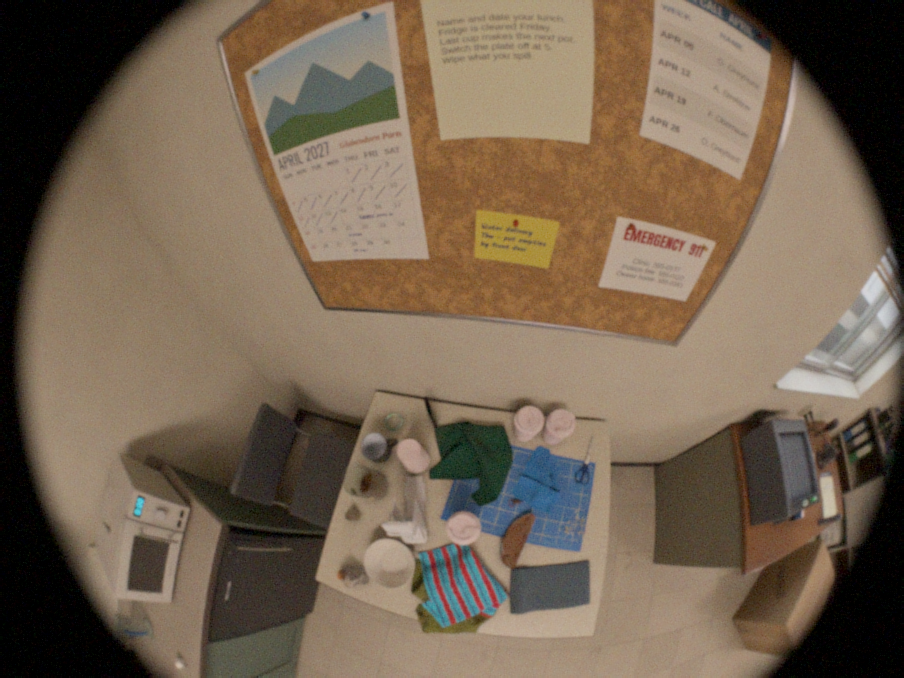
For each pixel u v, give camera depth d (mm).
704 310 390
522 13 114
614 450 1125
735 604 495
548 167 280
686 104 138
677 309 400
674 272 343
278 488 1383
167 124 171
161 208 368
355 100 228
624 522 1134
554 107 210
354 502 721
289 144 279
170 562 317
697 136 164
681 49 80
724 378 527
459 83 206
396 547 618
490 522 668
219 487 871
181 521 432
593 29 109
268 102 209
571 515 650
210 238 474
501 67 181
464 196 343
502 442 802
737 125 116
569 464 751
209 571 378
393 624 888
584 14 95
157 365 618
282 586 708
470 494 726
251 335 897
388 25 137
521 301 491
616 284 403
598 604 459
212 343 933
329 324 708
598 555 559
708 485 761
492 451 785
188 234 461
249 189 360
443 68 190
